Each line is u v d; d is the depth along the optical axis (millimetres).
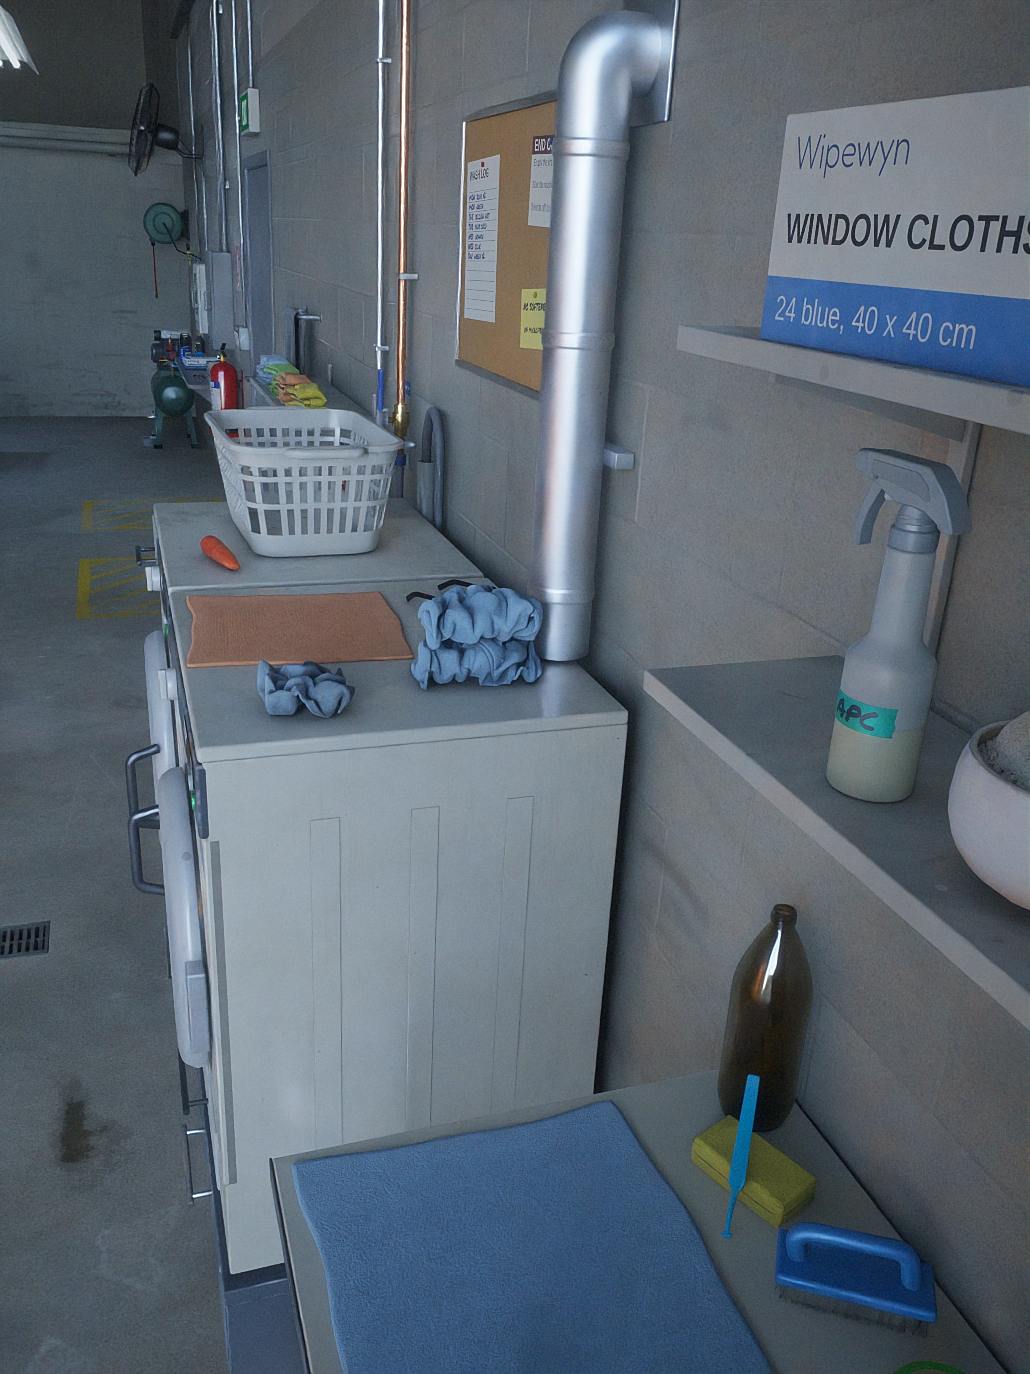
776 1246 1178
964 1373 1028
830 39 1172
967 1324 1103
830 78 1177
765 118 1297
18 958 2970
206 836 1497
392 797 1564
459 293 2414
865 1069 1249
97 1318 2016
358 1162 1249
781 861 1383
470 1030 1758
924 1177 1164
